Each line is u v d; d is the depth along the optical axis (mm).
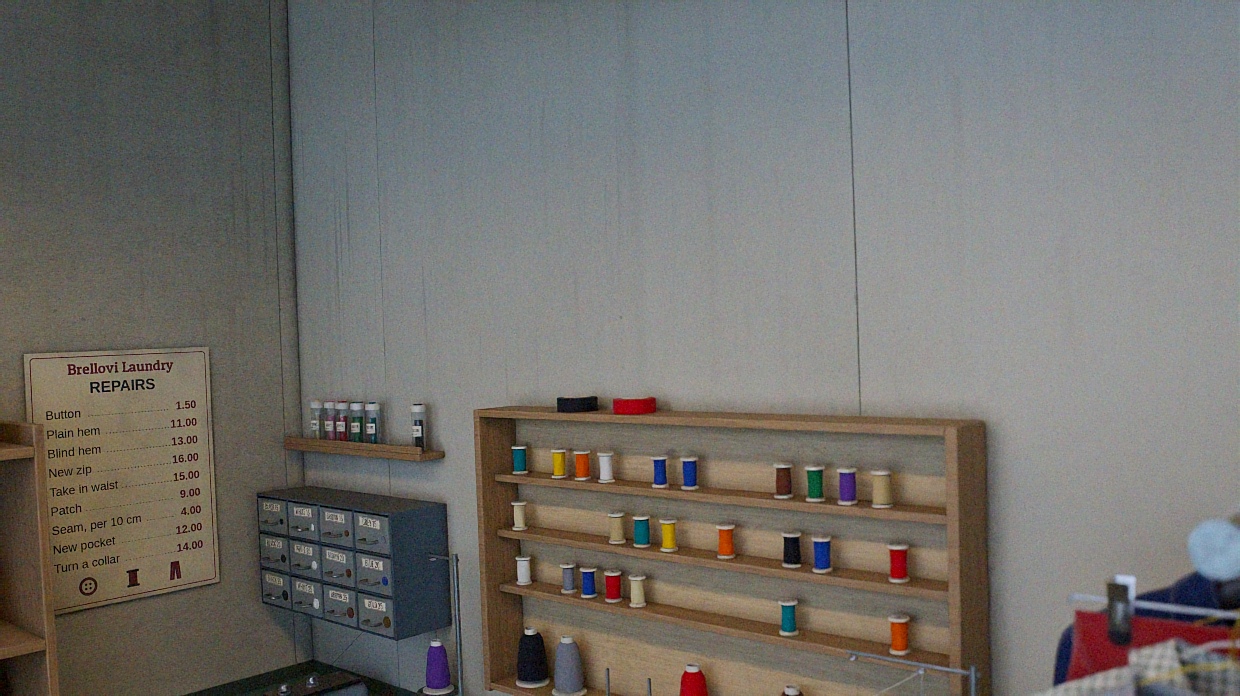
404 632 2276
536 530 2121
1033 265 1502
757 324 1813
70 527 2292
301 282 2714
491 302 2247
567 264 2098
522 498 2189
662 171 1934
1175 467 1387
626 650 2019
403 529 2279
